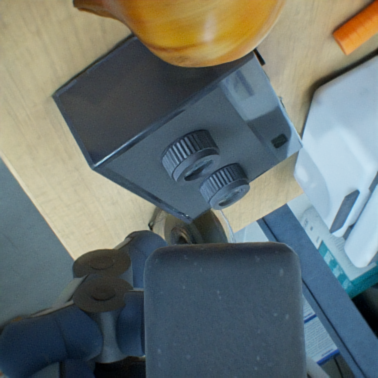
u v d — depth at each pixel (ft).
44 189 1.300
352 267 3.251
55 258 9.927
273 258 0.250
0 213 7.900
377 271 3.240
